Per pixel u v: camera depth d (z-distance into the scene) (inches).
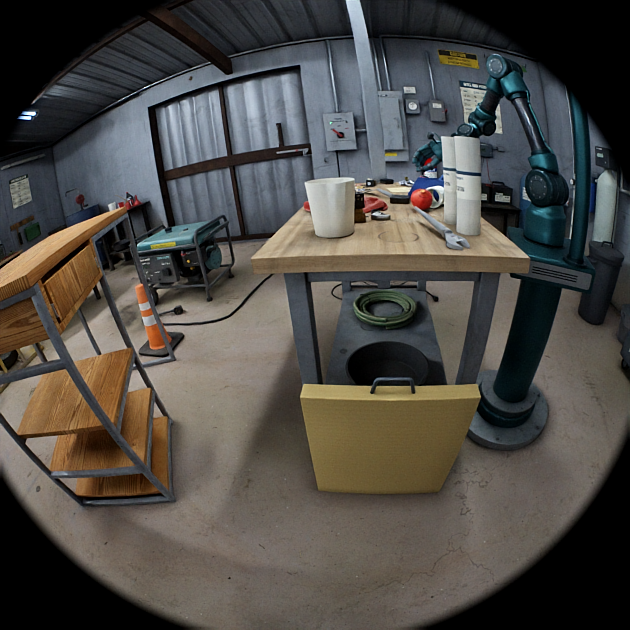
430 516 32.51
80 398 33.50
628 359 39.18
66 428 28.37
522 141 94.45
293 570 28.18
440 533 29.68
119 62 77.64
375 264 24.19
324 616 21.43
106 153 131.87
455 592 20.78
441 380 44.51
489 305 25.81
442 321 73.43
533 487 30.76
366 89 52.42
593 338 55.18
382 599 22.65
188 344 77.35
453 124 100.27
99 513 33.76
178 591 23.96
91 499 35.98
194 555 29.83
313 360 32.95
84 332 90.06
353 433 30.78
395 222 31.73
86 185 144.19
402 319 57.75
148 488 37.55
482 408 43.69
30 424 28.14
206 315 90.09
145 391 47.30
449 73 87.58
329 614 21.65
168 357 71.21
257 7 63.78
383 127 103.37
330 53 91.90
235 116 121.40
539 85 75.50
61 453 33.74
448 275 25.71
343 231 28.01
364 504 36.44
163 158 137.16
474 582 21.15
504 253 21.92
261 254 26.61
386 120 101.52
